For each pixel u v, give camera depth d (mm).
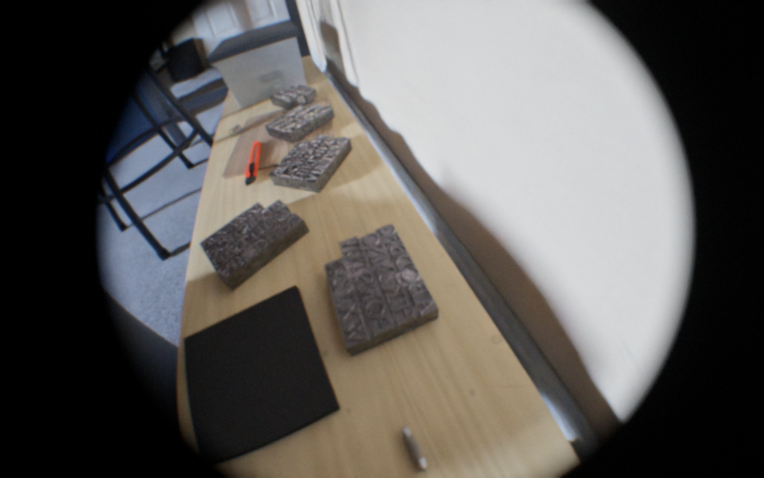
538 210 204
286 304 253
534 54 150
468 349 217
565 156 160
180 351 238
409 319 219
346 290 243
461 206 335
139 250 616
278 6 1850
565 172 165
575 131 146
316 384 202
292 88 621
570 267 190
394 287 240
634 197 125
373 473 166
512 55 167
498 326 321
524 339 287
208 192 413
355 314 227
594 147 138
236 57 1976
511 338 301
